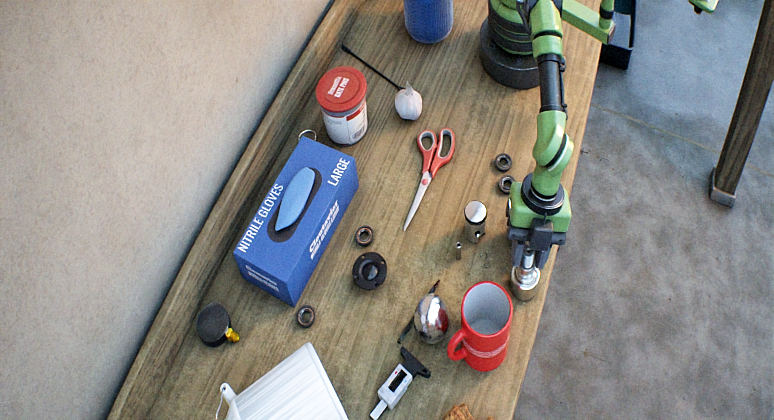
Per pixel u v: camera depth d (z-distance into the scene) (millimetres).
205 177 1097
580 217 2196
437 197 1171
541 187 905
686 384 1823
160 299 1036
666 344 1905
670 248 2088
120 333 942
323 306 1077
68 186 771
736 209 2138
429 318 972
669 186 2225
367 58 1384
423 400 974
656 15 2737
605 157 2324
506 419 942
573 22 1194
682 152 2302
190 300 1060
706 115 2392
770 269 1985
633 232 2140
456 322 1038
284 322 1068
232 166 1175
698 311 1948
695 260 2050
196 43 983
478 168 1197
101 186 838
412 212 1150
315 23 1358
